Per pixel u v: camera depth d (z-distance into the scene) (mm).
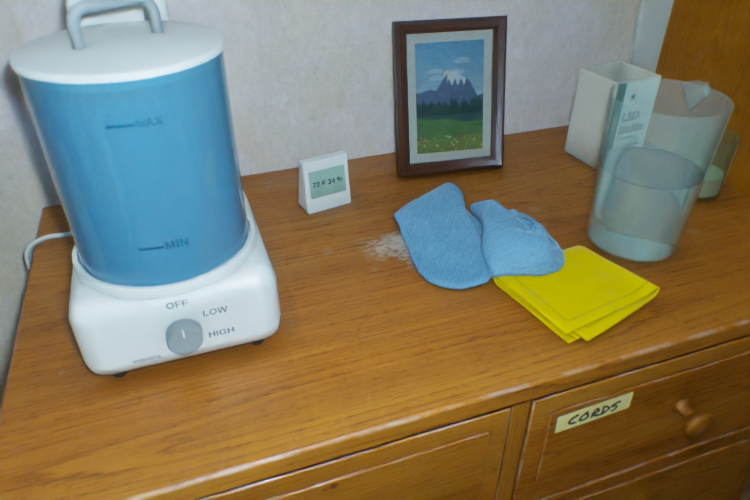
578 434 609
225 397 498
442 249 659
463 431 543
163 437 465
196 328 493
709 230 710
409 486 555
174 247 461
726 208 753
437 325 572
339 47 803
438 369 524
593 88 813
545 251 611
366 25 799
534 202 768
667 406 641
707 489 799
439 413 487
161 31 452
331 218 738
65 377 518
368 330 567
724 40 1774
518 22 872
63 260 665
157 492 426
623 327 568
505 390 504
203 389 506
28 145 737
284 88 807
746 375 664
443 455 547
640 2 919
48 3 666
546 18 884
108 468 442
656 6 921
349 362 532
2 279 816
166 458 449
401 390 504
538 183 811
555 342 552
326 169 733
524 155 885
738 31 1730
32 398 499
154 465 444
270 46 772
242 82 784
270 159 855
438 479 566
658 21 937
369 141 893
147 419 480
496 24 773
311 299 606
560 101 973
